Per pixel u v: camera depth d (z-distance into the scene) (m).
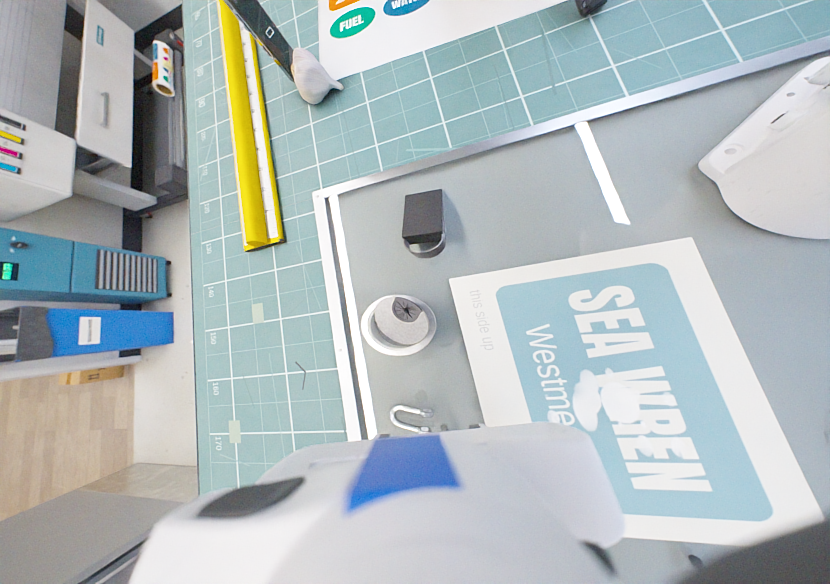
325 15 0.382
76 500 1.215
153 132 2.029
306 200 0.342
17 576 0.815
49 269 1.222
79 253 1.330
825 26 0.214
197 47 0.463
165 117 2.013
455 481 0.055
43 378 1.972
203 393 0.344
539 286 0.244
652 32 0.251
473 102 0.294
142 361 1.691
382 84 0.334
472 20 0.309
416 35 0.330
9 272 1.114
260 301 0.340
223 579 0.056
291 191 0.352
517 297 0.248
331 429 0.286
